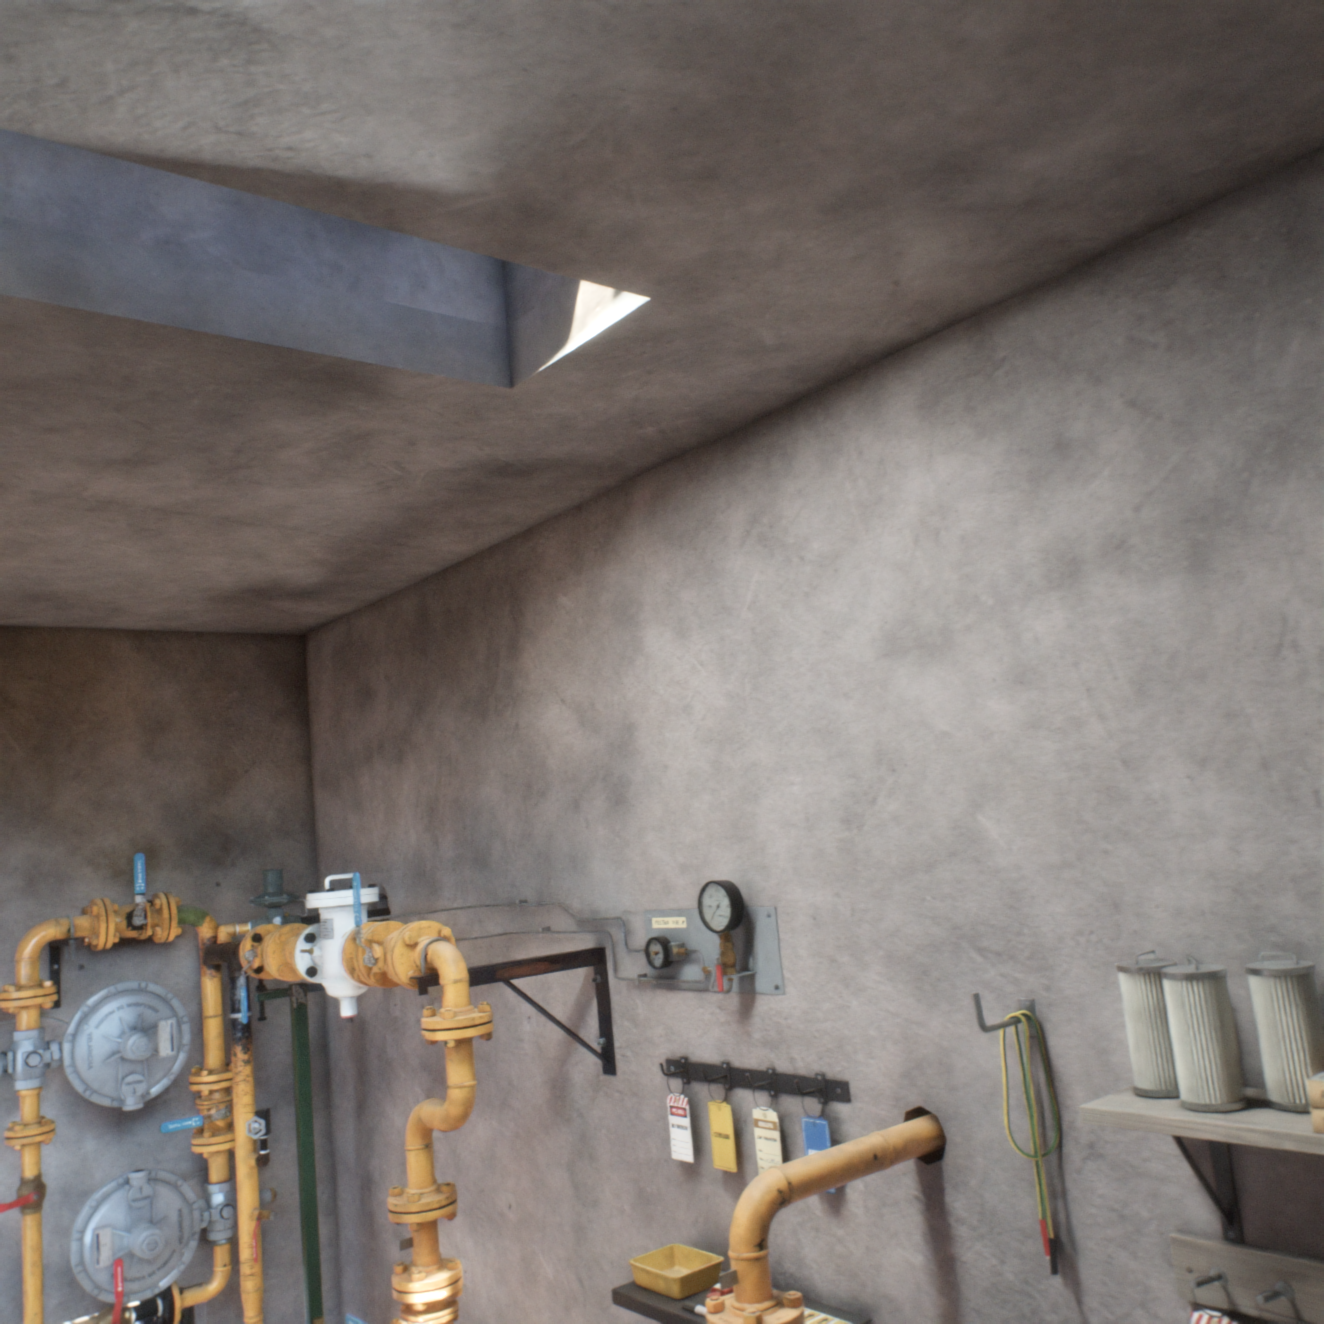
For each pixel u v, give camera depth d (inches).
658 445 104.69
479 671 134.73
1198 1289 69.37
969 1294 82.50
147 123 53.98
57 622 149.73
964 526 84.03
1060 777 77.82
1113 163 65.34
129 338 74.77
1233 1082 63.61
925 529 86.66
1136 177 67.06
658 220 66.71
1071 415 77.69
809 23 51.55
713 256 71.47
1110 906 74.93
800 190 65.01
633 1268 100.18
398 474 105.72
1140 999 68.41
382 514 117.24
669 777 108.54
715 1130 100.81
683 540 107.64
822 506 94.56
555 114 56.21
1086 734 76.44
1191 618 71.26
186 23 47.96
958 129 60.65
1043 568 79.08
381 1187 150.89
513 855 128.53
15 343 73.97
